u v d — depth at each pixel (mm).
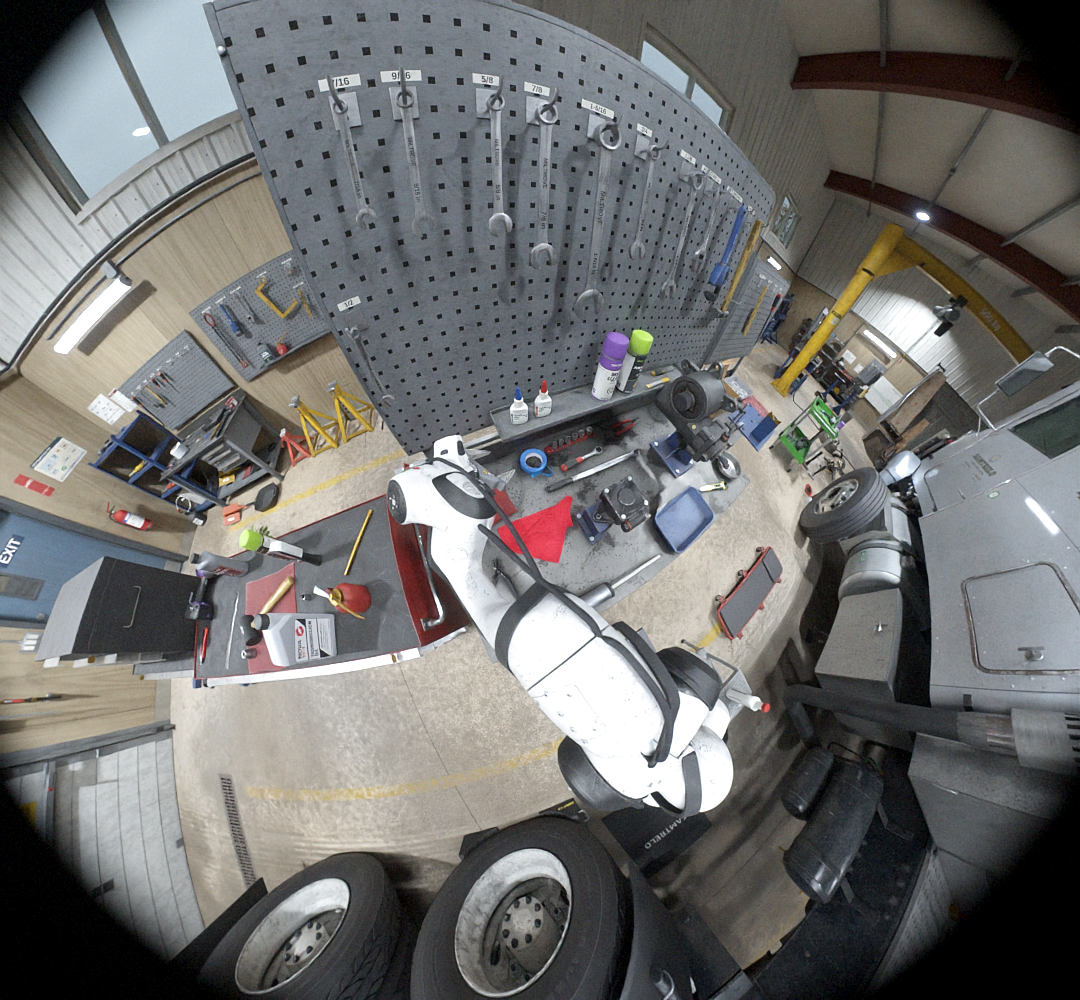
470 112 104
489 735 741
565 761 104
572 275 400
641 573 658
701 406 601
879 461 1430
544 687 124
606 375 600
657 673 127
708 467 911
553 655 140
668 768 79
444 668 991
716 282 468
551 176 217
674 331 686
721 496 825
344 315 256
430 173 159
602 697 107
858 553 755
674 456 922
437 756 595
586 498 813
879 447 1414
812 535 1274
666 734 81
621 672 123
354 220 160
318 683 690
